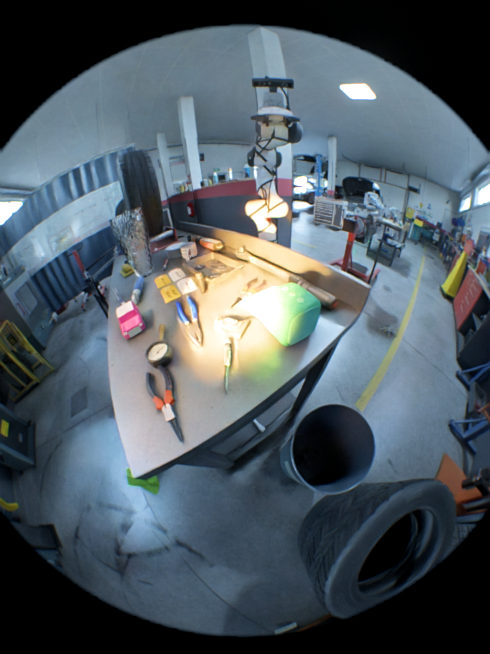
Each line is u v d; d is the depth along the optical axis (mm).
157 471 211
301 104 1830
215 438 257
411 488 229
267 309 338
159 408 268
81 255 2210
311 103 1678
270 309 327
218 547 466
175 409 276
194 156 2637
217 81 976
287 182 1648
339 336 381
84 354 1553
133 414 266
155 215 745
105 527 406
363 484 537
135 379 322
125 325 398
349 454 589
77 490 541
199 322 433
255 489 738
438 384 928
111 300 580
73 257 2117
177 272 663
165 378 306
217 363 342
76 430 914
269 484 754
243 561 393
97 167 1432
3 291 754
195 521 589
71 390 1198
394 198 6347
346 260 1864
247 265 647
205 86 1097
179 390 303
